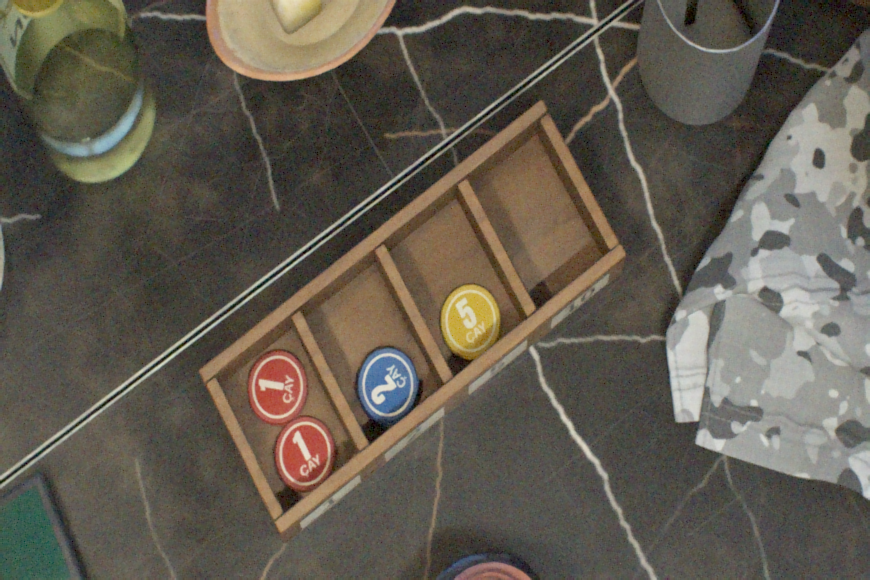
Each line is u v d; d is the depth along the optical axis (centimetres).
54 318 100.3
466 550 97.9
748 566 97.7
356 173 101.5
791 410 98.7
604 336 99.8
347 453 98.3
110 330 100.1
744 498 98.3
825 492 98.3
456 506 98.3
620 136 101.7
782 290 96.8
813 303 96.9
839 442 97.5
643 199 101.1
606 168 101.4
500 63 102.5
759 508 98.2
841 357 97.4
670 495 98.3
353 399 98.8
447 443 98.9
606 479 98.5
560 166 99.4
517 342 97.0
